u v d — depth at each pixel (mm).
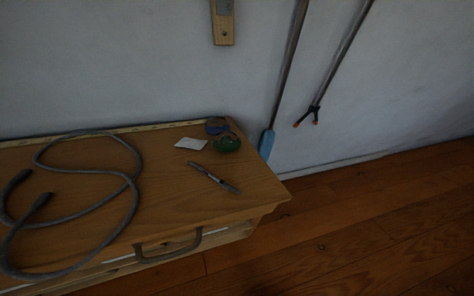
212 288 701
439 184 1212
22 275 183
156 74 389
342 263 786
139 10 294
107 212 249
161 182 299
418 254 824
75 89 367
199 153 372
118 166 332
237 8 331
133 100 424
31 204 247
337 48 468
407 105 852
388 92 711
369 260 798
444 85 794
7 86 329
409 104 849
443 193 1143
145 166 333
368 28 445
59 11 269
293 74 497
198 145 384
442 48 586
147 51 347
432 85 764
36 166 328
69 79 348
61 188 284
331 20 401
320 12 379
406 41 516
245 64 430
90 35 302
